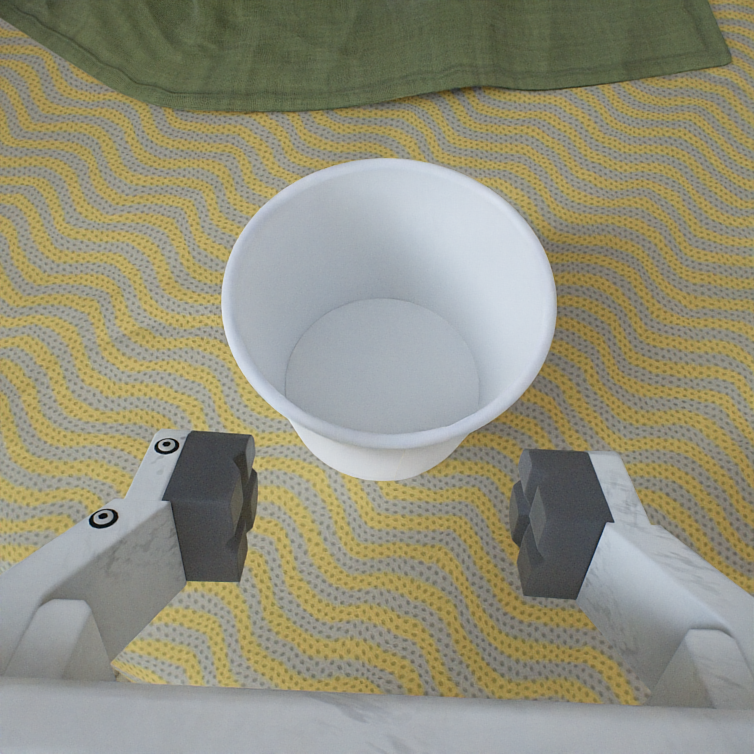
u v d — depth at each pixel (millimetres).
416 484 163
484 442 168
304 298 163
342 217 147
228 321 120
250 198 198
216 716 54
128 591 84
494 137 209
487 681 144
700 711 58
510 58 219
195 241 191
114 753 51
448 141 208
